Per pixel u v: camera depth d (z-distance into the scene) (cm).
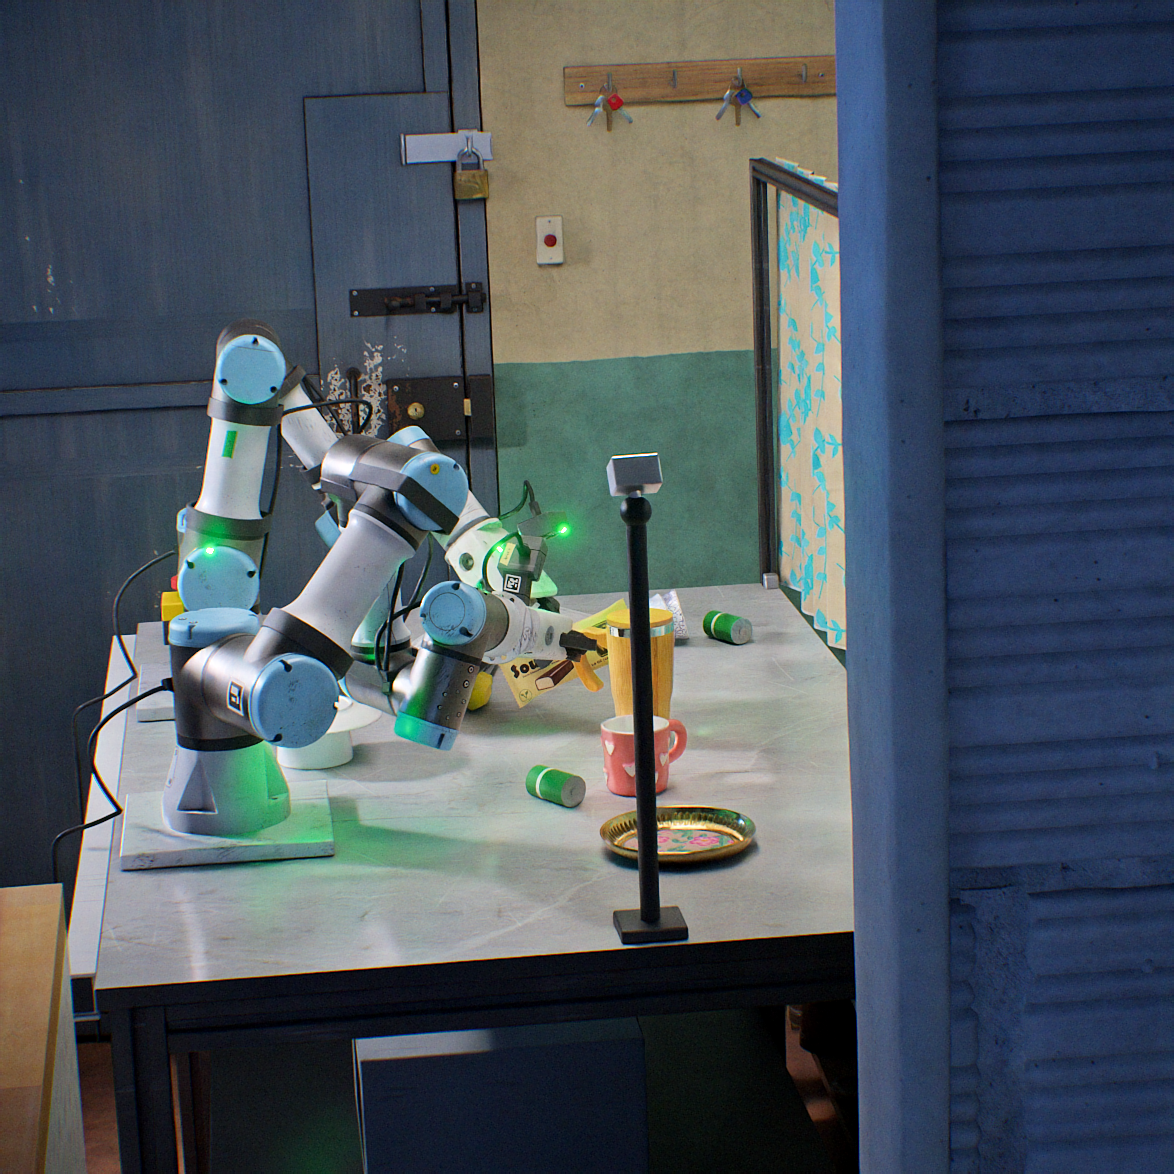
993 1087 138.2
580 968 264.3
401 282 439.1
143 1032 263.1
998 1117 138.6
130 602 446.9
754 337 392.6
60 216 433.6
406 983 262.7
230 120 432.6
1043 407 131.3
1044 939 136.2
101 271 435.8
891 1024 138.0
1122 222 129.2
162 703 345.2
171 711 344.2
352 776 319.6
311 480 346.0
